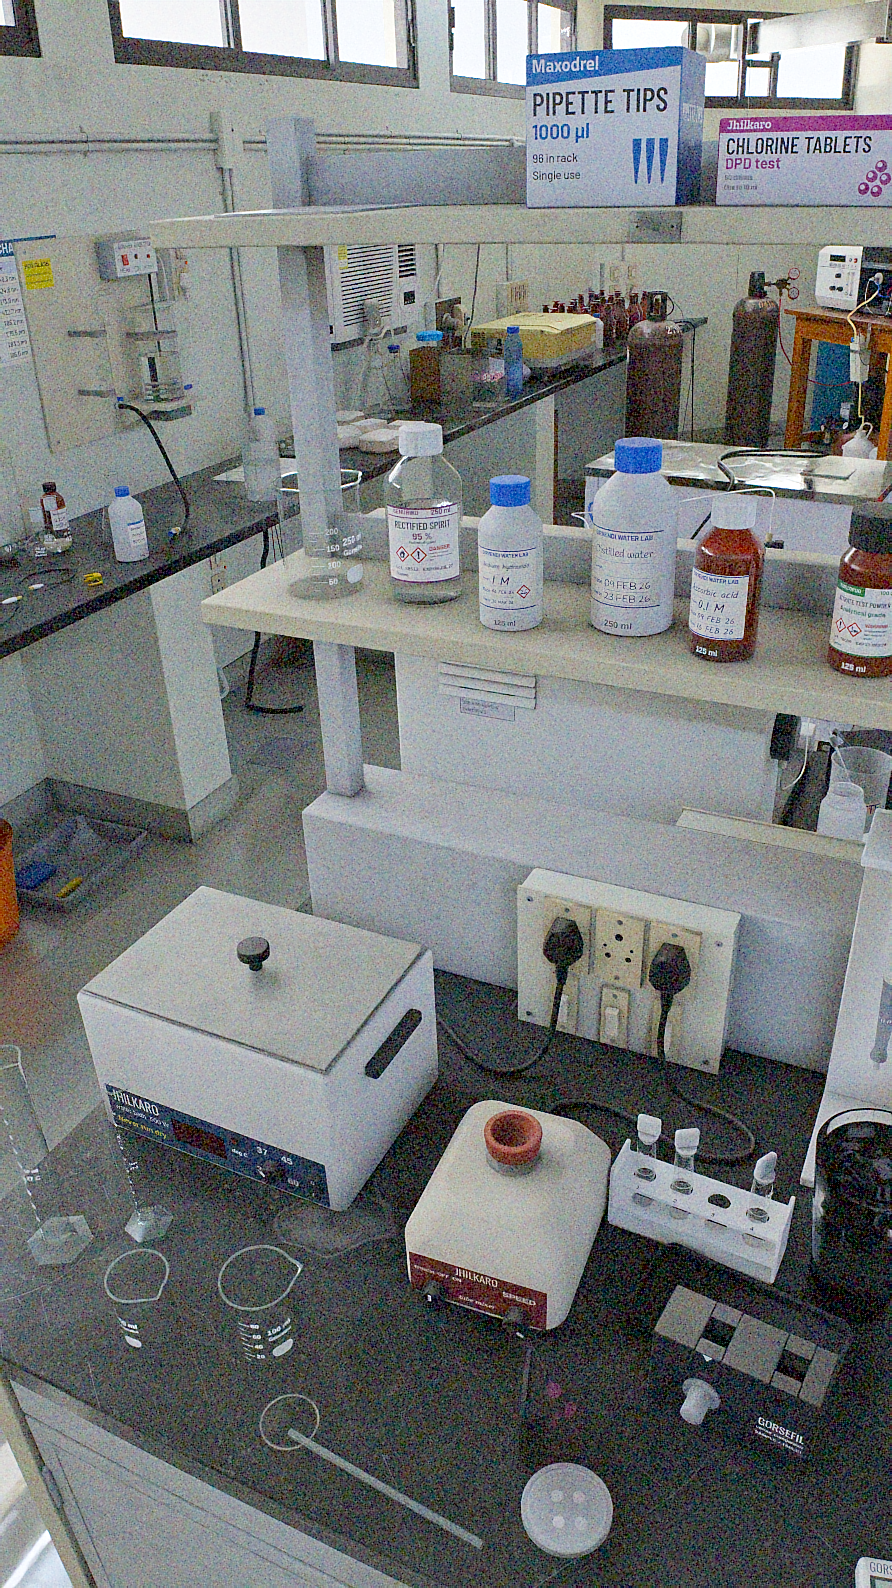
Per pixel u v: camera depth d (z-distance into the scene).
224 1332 0.819
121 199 3.057
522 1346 0.803
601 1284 0.846
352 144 3.971
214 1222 0.908
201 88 3.246
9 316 2.793
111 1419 0.765
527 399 4.536
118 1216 0.916
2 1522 1.507
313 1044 0.867
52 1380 0.786
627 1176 0.875
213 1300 0.844
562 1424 0.750
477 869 1.101
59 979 2.577
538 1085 1.035
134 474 3.330
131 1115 0.981
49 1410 0.904
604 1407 0.759
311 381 0.987
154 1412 0.764
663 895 1.020
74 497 3.128
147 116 3.077
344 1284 0.854
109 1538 0.994
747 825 1.121
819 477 3.057
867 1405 0.751
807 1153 0.940
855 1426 0.738
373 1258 0.874
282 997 0.918
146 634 2.814
